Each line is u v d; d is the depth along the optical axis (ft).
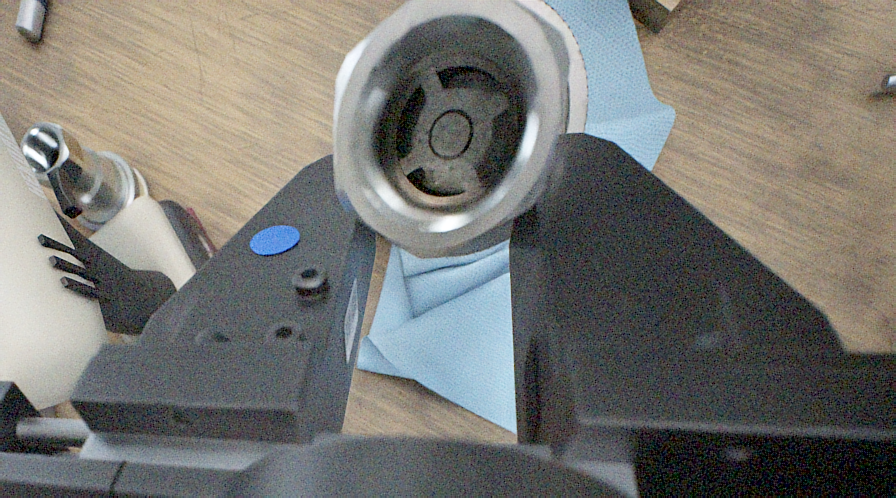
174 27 1.212
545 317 0.258
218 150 1.217
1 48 1.341
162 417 0.242
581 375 0.200
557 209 0.300
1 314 0.532
